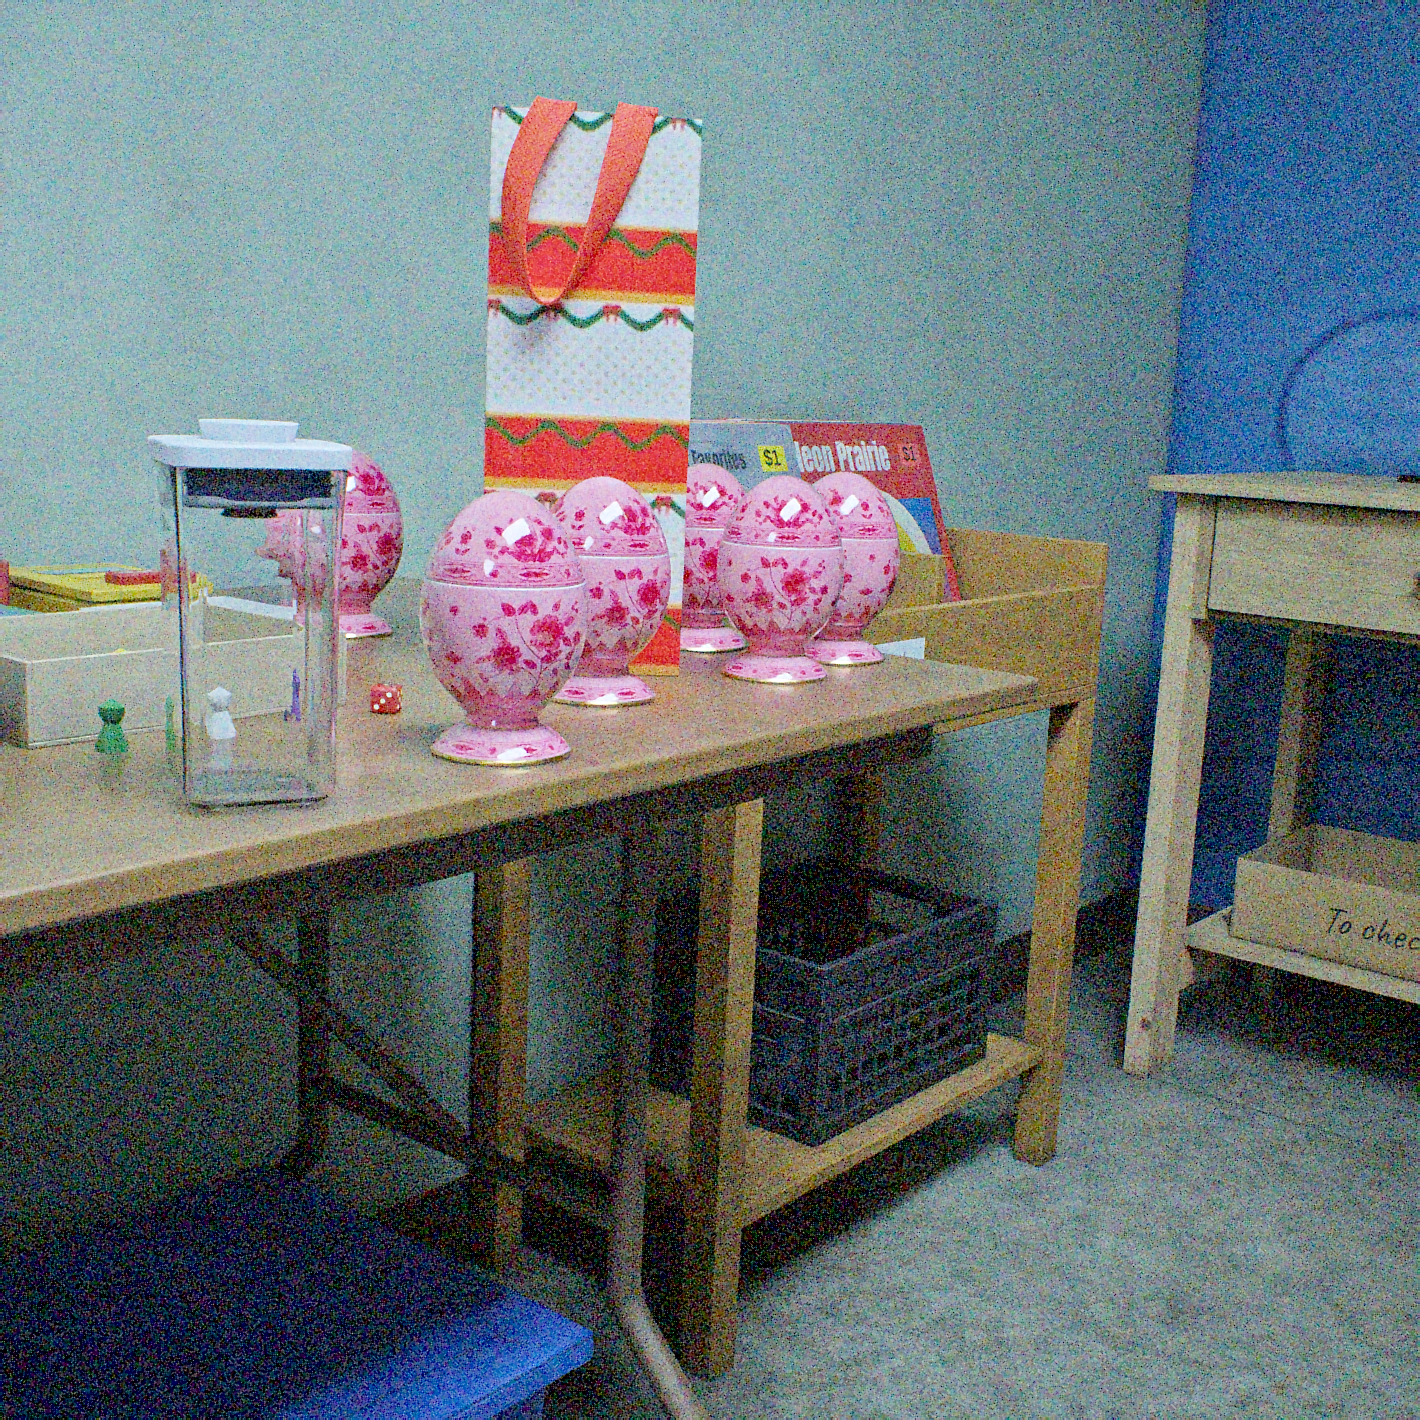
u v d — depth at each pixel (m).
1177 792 2.425
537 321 1.127
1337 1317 1.864
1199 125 2.864
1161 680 2.408
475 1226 1.881
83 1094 1.496
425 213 1.639
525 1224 1.966
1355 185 2.717
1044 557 2.113
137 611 1.079
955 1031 2.070
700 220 1.944
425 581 0.891
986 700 1.196
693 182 1.124
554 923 1.933
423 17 1.603
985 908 2.068
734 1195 1.670
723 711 1.066
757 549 1.152
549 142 1.091
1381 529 2.195
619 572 1.041
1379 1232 2.061
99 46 1.362
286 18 1.490
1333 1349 1.800
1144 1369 1.746
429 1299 1.272
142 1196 1.559
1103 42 2.582
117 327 1.411
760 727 1.022
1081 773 2.111
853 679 1.205
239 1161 1.639
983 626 1.873
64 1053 1.475
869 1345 1.767
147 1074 1.544
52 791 0.798
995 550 2.155
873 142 2.174
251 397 1.520
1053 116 2.503
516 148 1.096
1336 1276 1.952
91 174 1.373
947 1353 1.759
